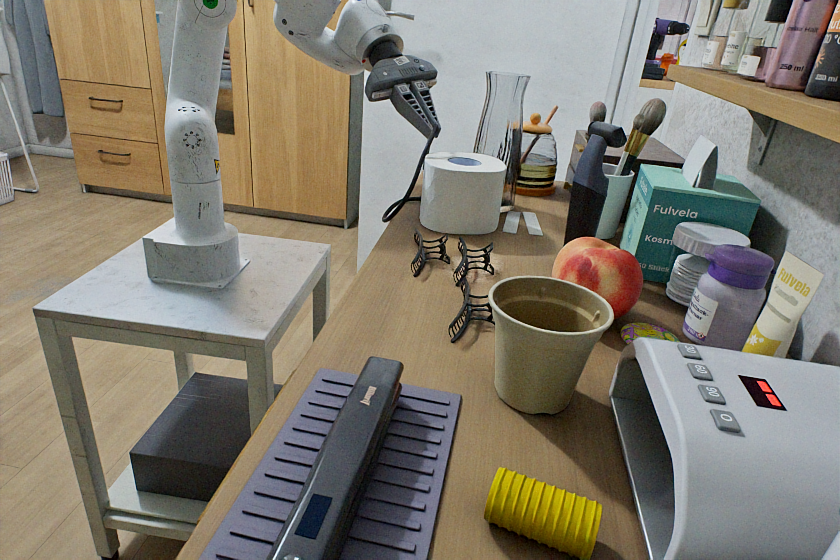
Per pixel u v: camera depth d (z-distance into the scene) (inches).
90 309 33.20
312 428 15.31
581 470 14.98
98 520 40.85
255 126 105.27
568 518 12.02
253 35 98.07
